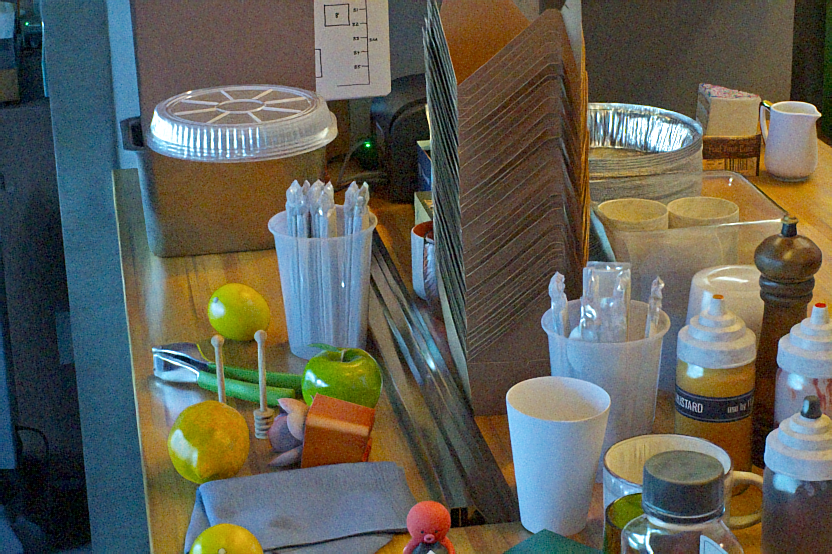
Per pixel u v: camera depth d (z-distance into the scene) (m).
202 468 1.681
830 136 6.524
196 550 1.494
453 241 1.804
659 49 2.790
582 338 1.659
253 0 2.202
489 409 1.853
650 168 1.979
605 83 2.792
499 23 1.882
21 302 3.990
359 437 1.715
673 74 2.807
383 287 2.203
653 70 2.799
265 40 2.227
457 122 1.736
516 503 1.672
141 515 3.370
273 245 2.339
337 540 1.607
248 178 2.296
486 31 1.882
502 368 1.831
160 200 2.287
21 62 4.046
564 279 1.792
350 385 1.805
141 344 2.057
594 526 1.632
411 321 2.098
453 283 1.836
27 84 4.026
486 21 1.880
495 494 1.692
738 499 1.674
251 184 2.300
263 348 1.792
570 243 1.785
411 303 2.149
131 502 3.357
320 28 2.506
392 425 1.840
